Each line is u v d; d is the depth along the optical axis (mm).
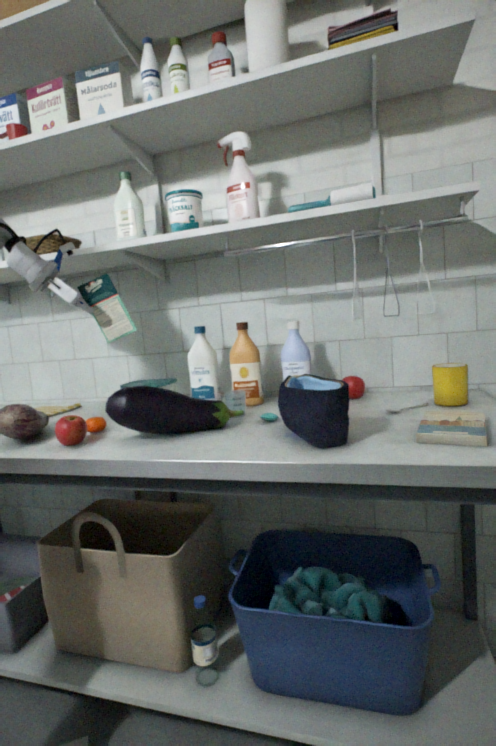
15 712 1289
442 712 941
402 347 1226
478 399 1039
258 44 1050
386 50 925
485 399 1032
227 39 1265
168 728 1193
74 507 1668
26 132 1249
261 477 716
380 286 1222
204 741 1146
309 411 746
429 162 1148
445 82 1078
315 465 684
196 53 1299
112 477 861
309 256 1271
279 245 1045
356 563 1259
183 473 760
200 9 1175
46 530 1728
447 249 1158
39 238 1281
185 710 1006
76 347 1567
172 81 1124
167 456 793
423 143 1146
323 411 733
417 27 880
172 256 1346
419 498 683
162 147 1311
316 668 965
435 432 735
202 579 1212
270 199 1284
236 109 1120
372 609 1008
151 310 1454
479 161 1109
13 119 1335
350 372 1279
